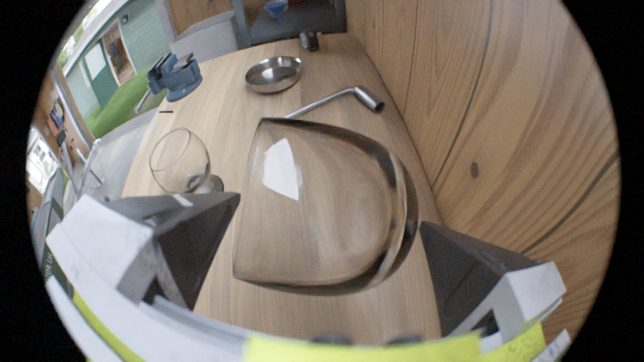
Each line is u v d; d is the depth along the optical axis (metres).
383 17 0.410
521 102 0.127
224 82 0.616
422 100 0.344
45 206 0.495
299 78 0.573
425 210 0.345
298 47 0.692
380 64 0.532
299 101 0.516
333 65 0.598
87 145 2.074
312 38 0.622
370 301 0.280
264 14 1.111
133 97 2.739
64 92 0.986
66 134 0.860
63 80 0.854
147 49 3.130
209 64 0.722
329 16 0.939
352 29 0.760
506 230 0.171
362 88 0.478
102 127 2.522
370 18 0.504
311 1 1.200
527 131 0.128
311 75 0.576
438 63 0.260
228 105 0.543
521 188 0.147
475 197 0.233
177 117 0.553
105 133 2.340
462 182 0.262
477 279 0.057
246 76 0.542
